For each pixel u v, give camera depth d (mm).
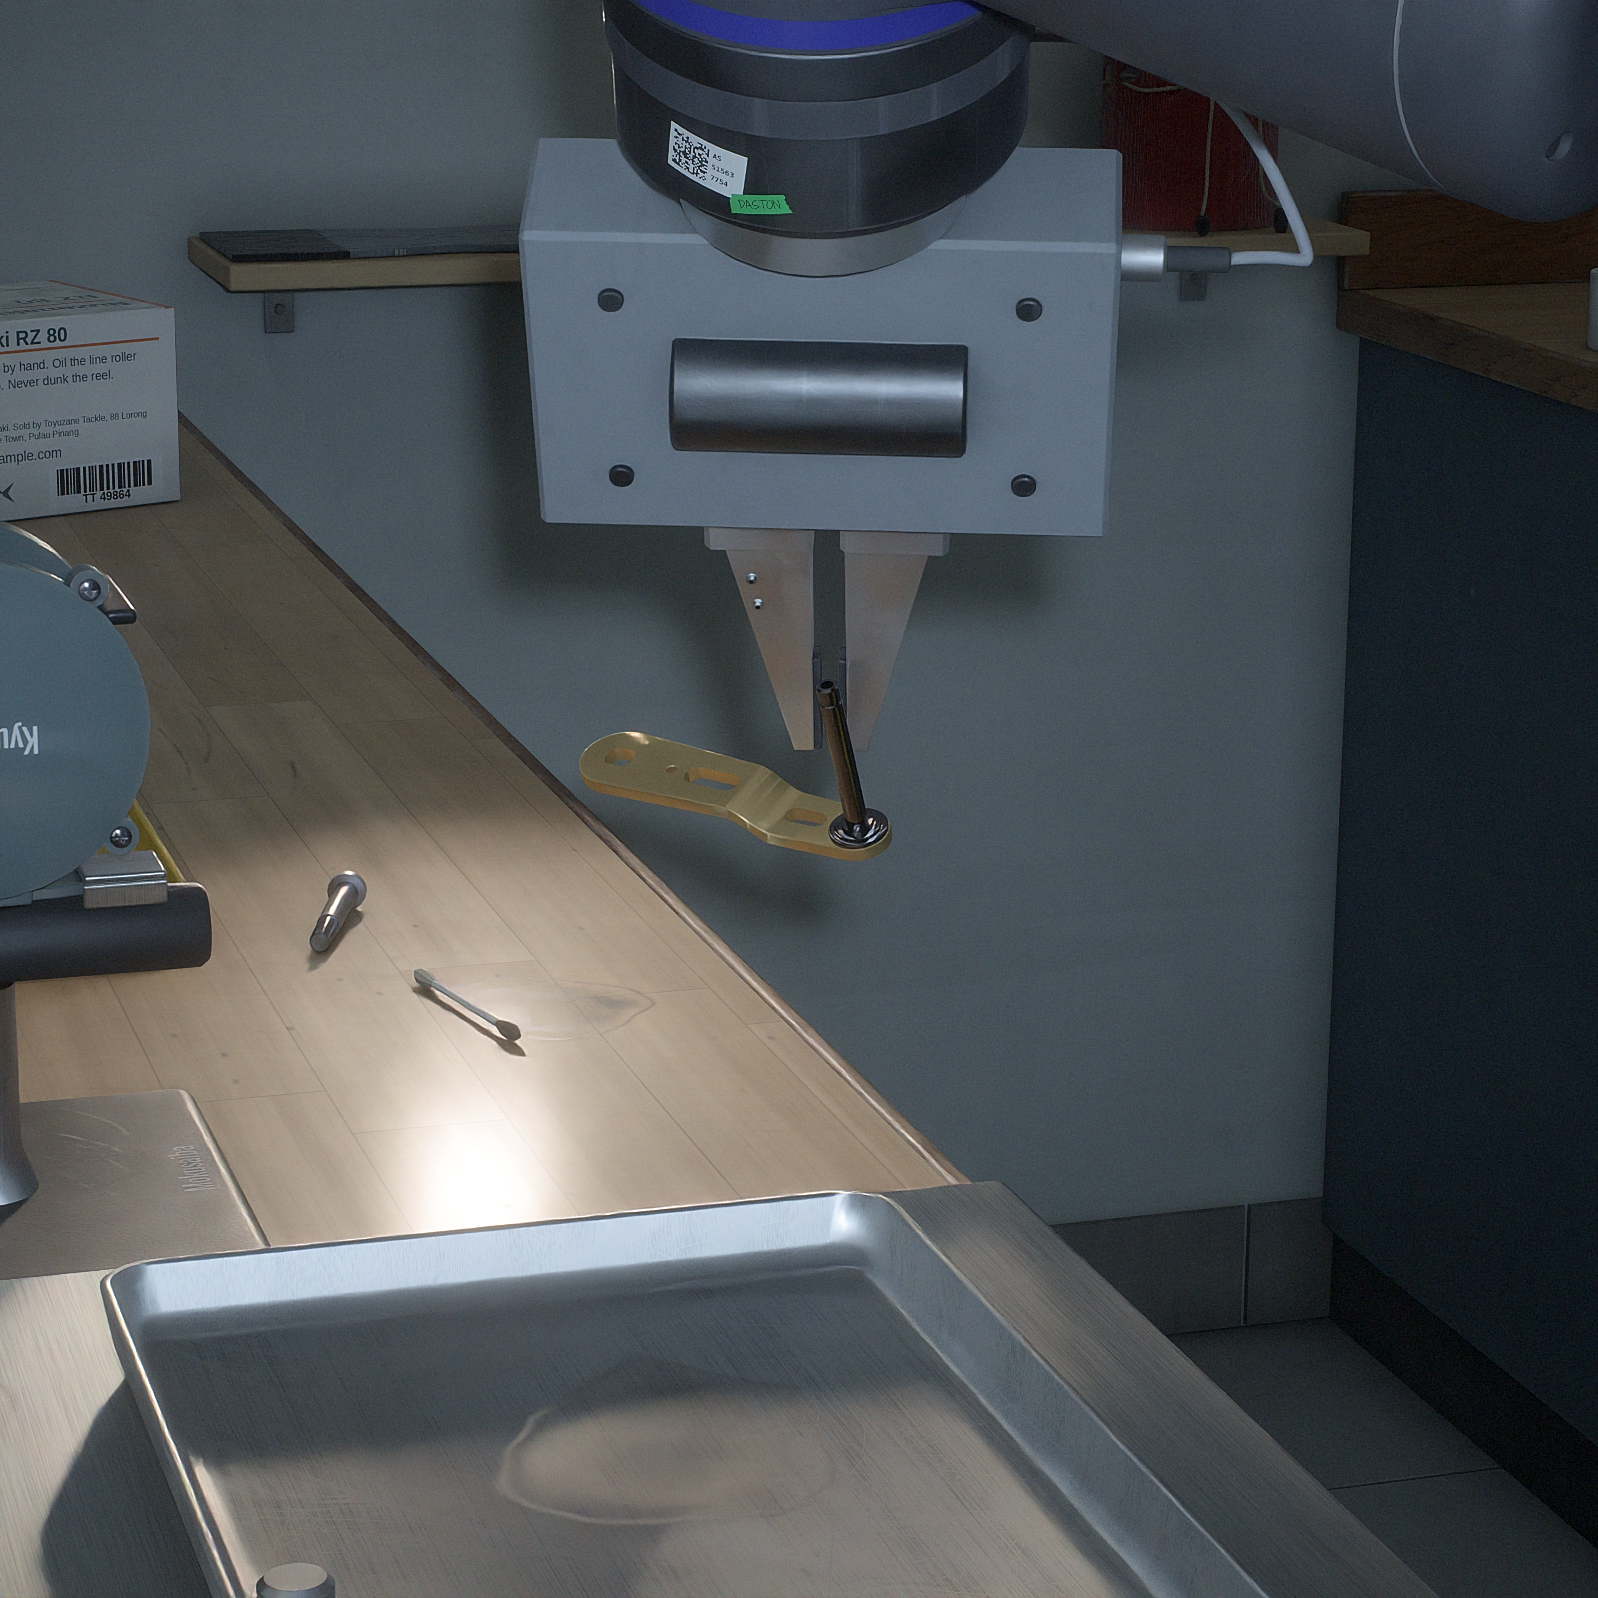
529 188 947
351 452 2762
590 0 2734
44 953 1021
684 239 933
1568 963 2712
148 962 1032
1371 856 2996
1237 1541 747
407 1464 772
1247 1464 781
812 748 1068
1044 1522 749
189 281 2701
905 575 1019
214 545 1974
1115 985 3033
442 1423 791
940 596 2915
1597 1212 2697
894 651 1039
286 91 2689
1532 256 2965
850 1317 845
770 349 950
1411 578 2900
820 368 947
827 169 882
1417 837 2920
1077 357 949
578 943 1325
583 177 948
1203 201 2722
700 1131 1147
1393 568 2927
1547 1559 2736
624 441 976
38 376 2021
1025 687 2952
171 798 1502
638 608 2850
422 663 1725
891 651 1039
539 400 968
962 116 886
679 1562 731
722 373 949
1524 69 733
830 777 2924
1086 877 3004
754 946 2938
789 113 870
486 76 2726
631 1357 824
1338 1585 729
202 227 2695
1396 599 2926
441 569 2800
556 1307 850
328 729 1609
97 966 1028
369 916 1354
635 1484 764
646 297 944
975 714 2946
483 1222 1075
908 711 2929
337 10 2686
